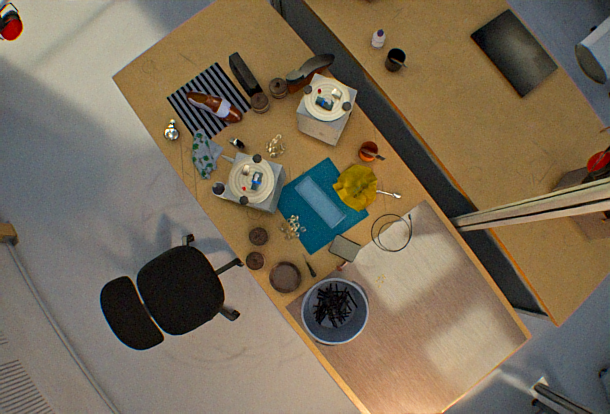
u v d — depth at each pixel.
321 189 2.119
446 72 2.035
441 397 2.018
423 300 2.067
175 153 2.140
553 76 2.037
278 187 1.934
